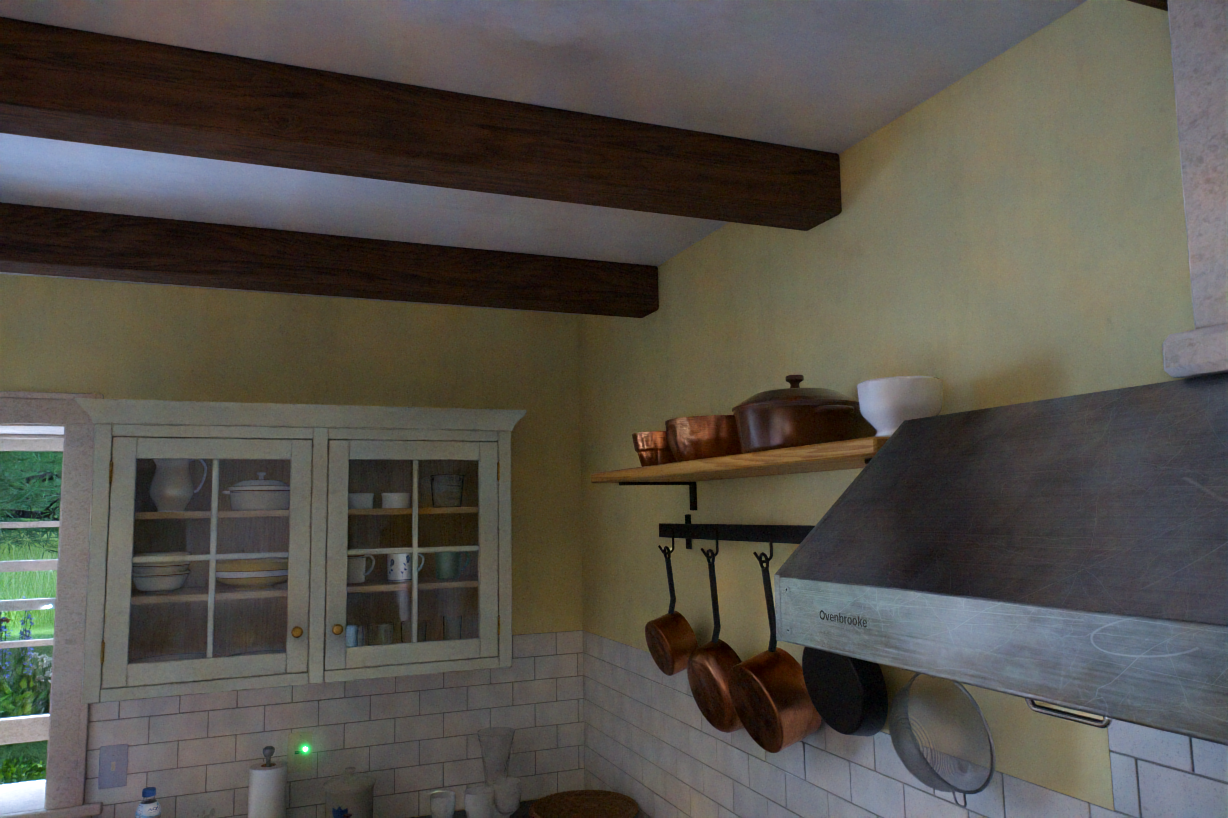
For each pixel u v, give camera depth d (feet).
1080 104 4.140
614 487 9.313
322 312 9.382
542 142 5.037
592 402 9.978
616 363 9.344
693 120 5.297
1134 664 2.028
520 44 4.406
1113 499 2.402
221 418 7.905
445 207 6.721
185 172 5.965
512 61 4.570
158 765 8.393
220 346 8.975
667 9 4.122
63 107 4.152
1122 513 2.333
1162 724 1.965
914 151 5.173
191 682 7.632
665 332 8.246
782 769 6.309
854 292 5.656
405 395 9.615
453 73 4.684
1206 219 2.575
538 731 9.775
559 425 10.239
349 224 7.076
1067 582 2.266
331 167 4.865
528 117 5.021
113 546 7.520
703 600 7.432
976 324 4.696
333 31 4.263
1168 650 1.955
